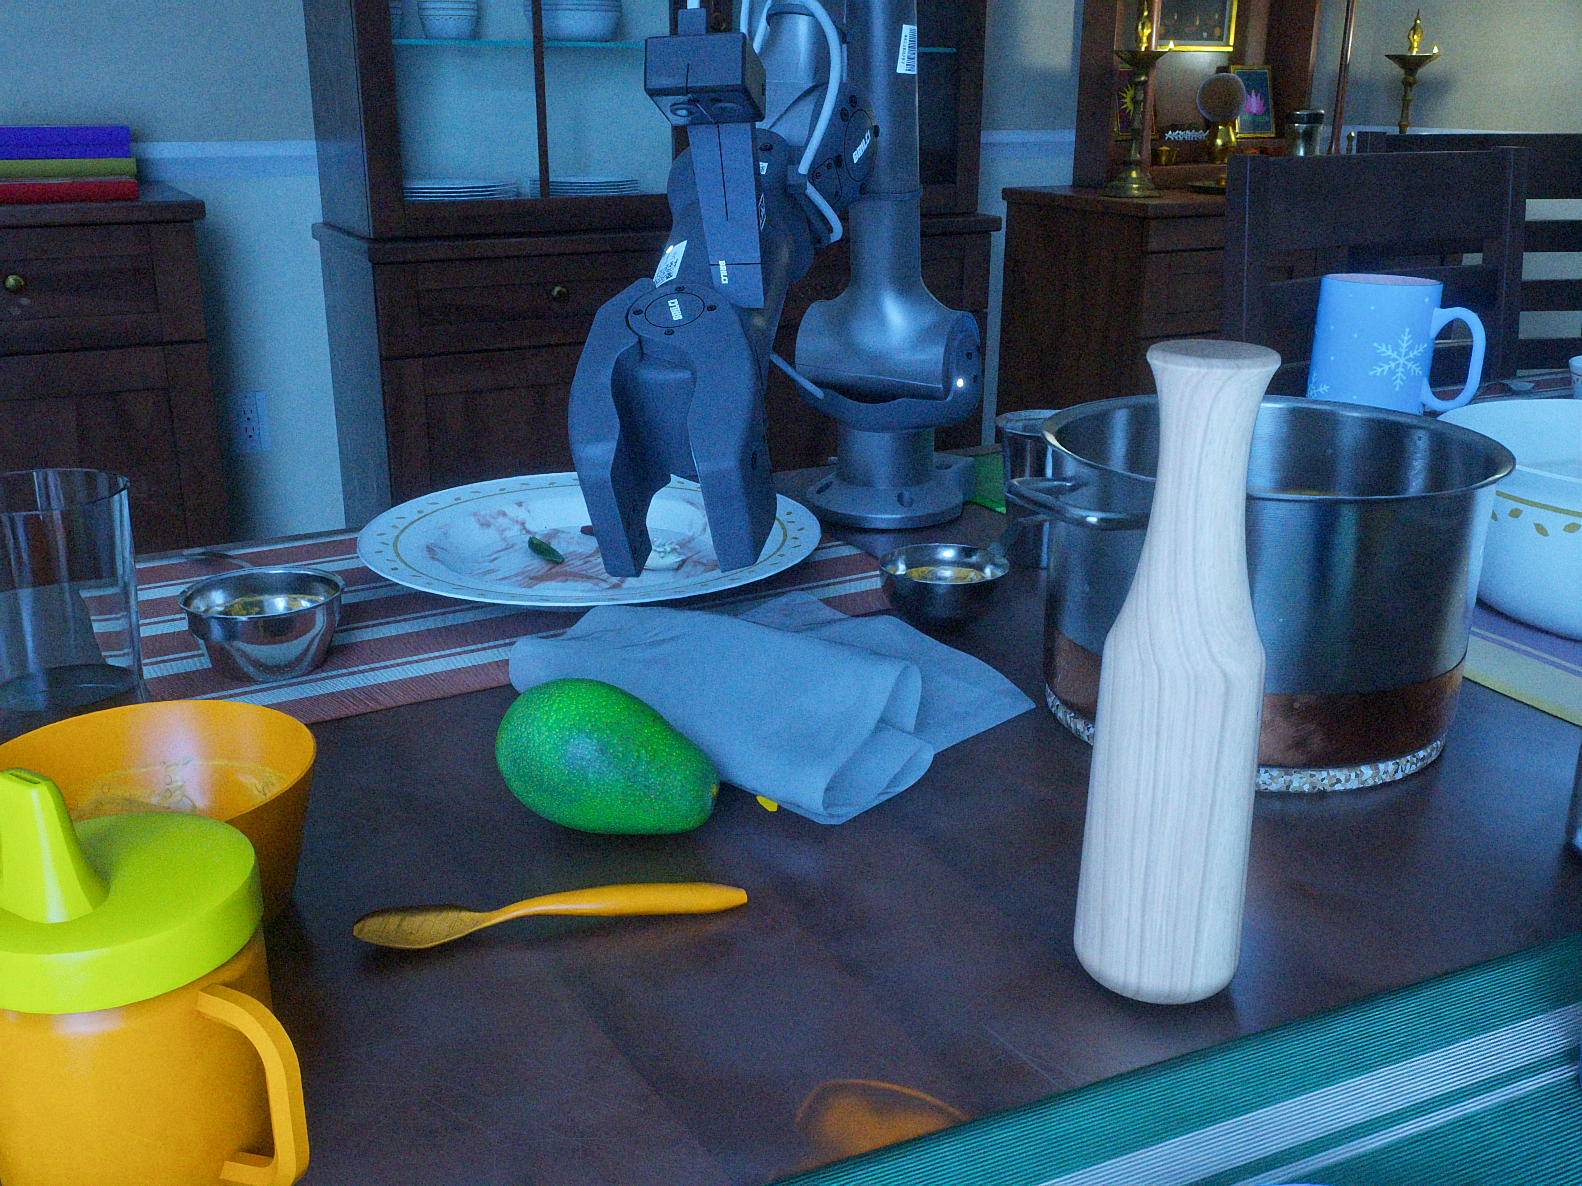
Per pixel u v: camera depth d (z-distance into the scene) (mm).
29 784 350
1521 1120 430
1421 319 1228
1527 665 764
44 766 541
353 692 721
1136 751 458
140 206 2204
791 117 814
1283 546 591
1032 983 496
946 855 577
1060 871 566
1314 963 509
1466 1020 476
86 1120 359
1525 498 767
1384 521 587
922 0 2810
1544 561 769
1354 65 3894
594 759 560
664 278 719
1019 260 3451
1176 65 3558
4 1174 376
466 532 927
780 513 938
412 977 497
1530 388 1427
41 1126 361
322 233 2674
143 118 2601
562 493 988
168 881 370
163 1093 364
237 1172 377
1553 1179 407
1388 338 1229
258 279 2766
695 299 680
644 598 782
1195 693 445
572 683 579
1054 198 3287
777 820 604
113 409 2287
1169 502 444
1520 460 911
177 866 377
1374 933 527
